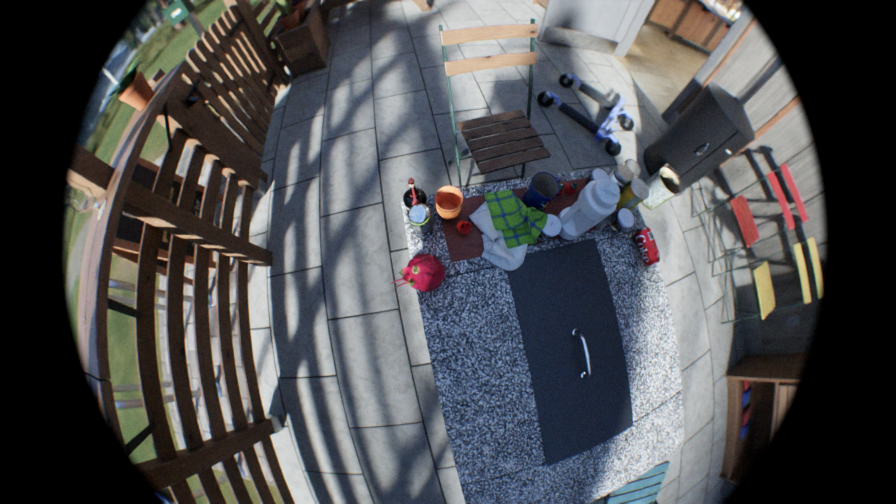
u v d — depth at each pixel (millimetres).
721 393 935
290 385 1107
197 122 809
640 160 1501
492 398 565
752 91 532
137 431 792
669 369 548
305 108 1701
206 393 653
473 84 1709
